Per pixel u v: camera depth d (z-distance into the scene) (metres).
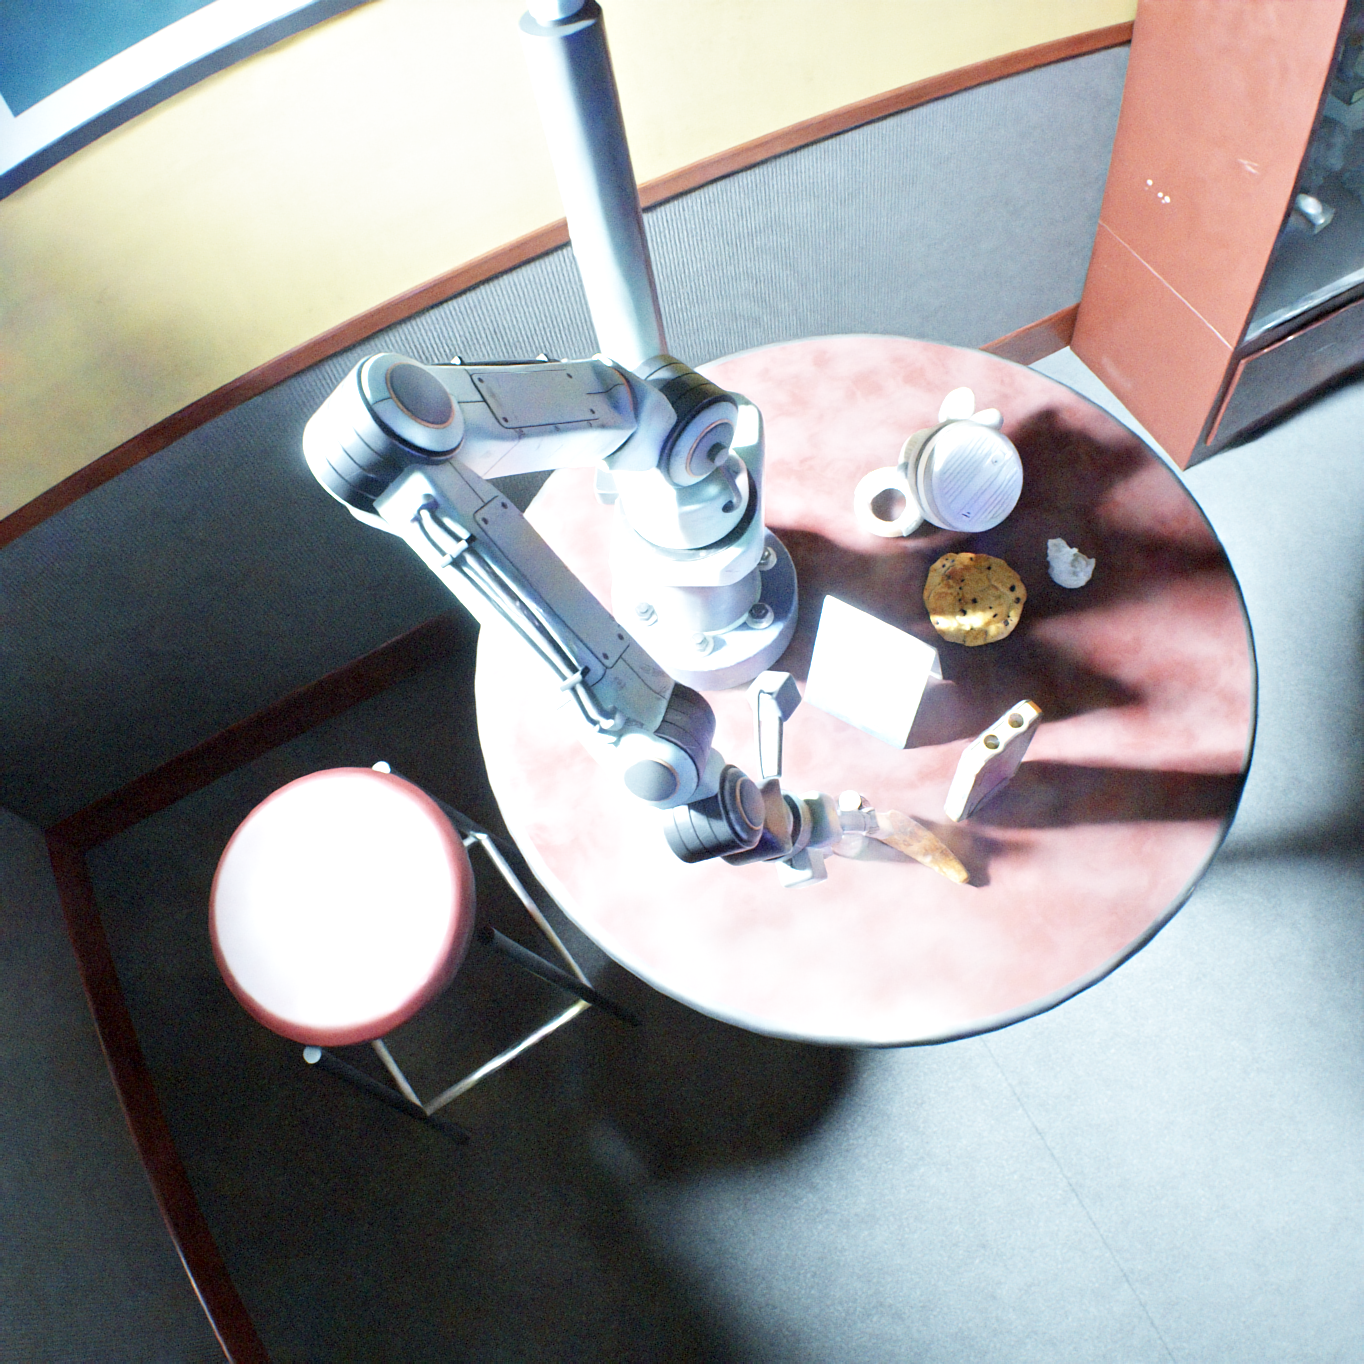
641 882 0.943
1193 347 2.018
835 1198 1.730
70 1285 1.271
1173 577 1.008
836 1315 1.634
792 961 0.897
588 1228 1.752
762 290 1.846
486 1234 1.763
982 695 0.980
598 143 0.655
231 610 1.846
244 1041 1.966
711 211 1.640
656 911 0.930
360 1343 1.679
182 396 1.433
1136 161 1.866
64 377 1.294
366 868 1.293
